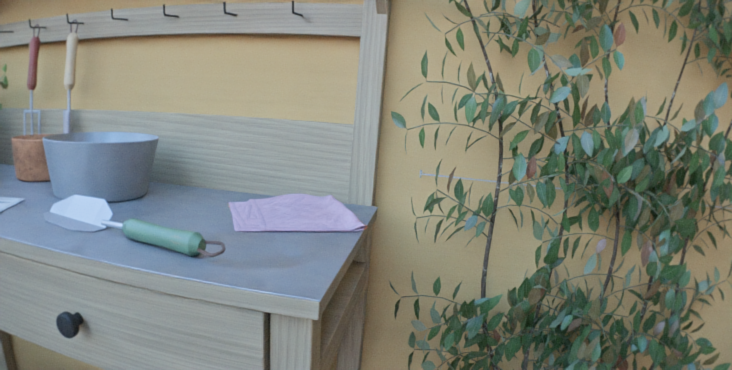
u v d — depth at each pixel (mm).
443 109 908
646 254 752
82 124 971
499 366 973
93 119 965
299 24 881
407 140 925
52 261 494
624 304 920
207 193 888
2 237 501
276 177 932
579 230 910
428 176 931
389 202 947
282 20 883
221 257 545
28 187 784
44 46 992
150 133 951
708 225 871
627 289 915
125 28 924
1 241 503
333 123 903
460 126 909
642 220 748
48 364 1146
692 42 768
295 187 930
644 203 756
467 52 885
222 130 931
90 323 509
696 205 714
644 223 750
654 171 809
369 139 884
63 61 991
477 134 907
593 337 863
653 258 725
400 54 901
